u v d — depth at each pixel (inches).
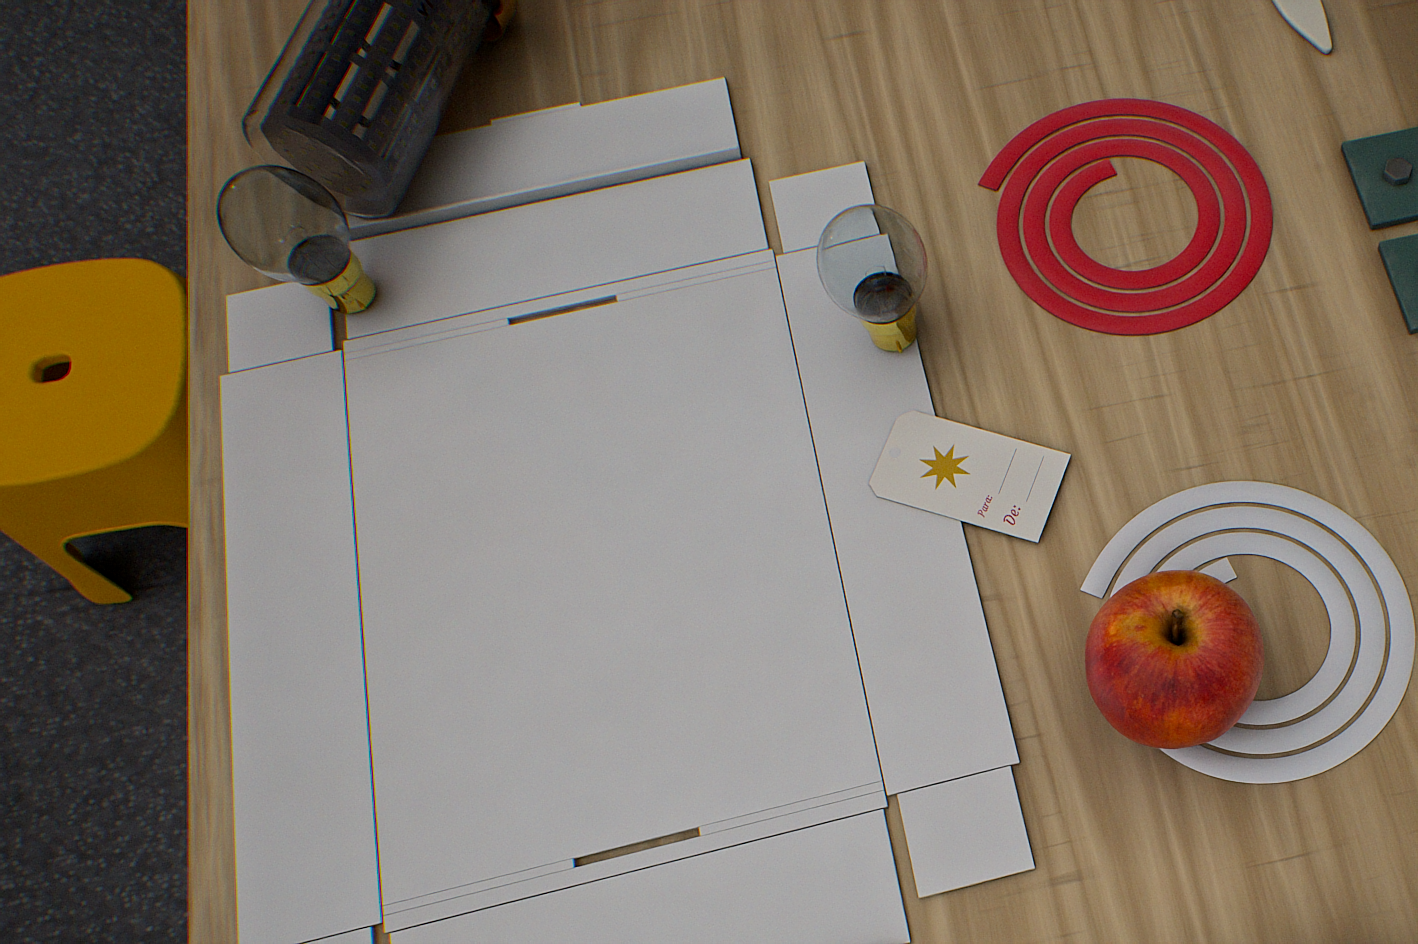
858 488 20.42
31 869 52.89
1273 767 18.92
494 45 23.60
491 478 20.51
